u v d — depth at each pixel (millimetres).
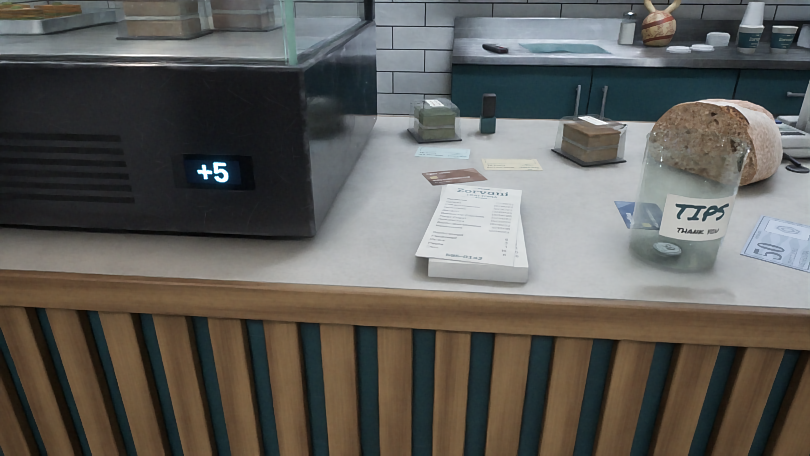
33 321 636
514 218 653
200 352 644
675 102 2085
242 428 667
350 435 655
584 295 537
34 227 675
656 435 617
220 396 670
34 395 676
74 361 646
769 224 680
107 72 554
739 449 610
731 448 610
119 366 643
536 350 599
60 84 564
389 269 582
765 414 606
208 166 586
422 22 2559
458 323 546
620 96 2094
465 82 2125
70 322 622
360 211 719
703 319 519
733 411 589
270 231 613
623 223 686
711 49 2176
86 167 601
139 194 609
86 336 634
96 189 611
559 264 592
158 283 560
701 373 573
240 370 629
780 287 550
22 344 643
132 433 688
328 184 667
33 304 585
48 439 707
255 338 628
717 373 590
